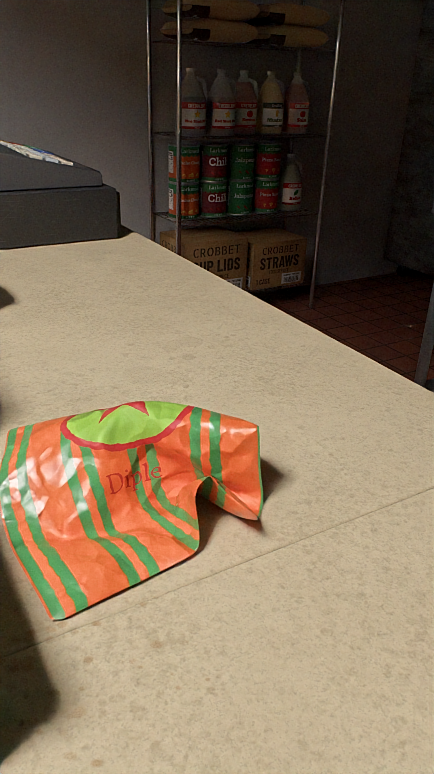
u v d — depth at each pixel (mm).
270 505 520
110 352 790
